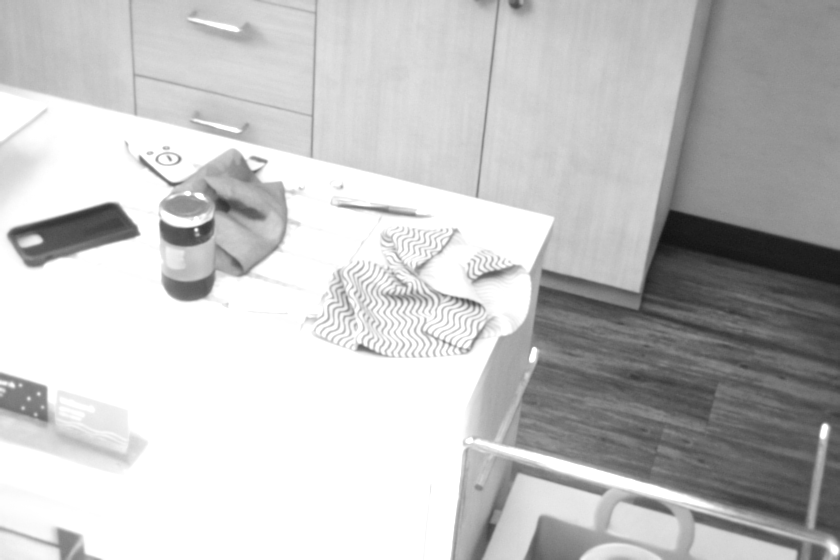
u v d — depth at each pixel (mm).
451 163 3199
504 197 3204
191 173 1945
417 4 3008
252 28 3171
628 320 3313
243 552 1465
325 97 3210
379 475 1535
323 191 1971
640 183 3072
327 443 1569
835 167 3317
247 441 1563
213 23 3151
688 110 3309
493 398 1825
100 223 1860
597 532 1719
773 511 2843
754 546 2042
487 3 2954
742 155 3378
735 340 3281
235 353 1681
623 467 2916
